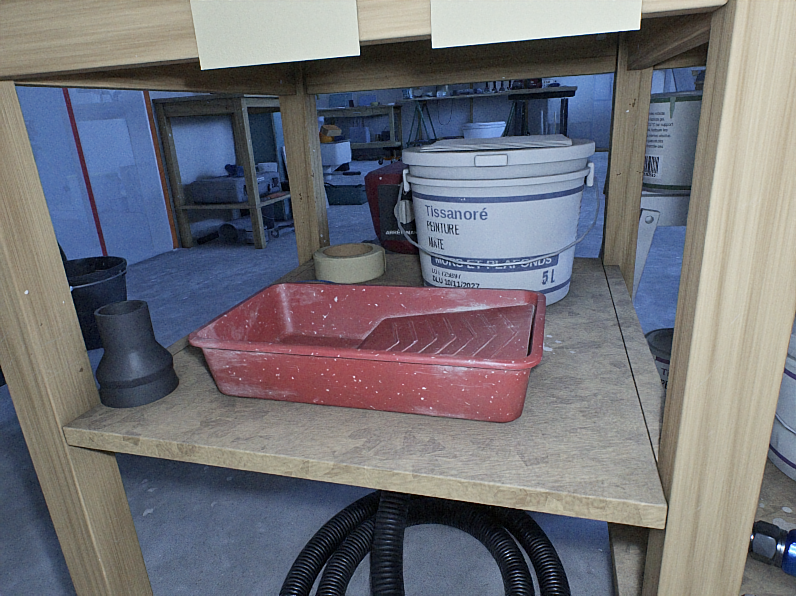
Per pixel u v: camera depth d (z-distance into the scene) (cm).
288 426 42.7
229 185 290.2
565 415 42.0
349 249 86.1
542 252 61.4
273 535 89.1
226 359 45.8
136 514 95.8
